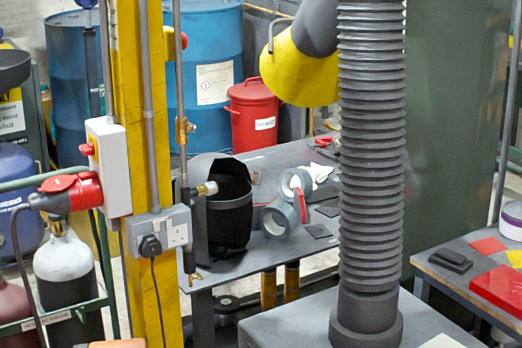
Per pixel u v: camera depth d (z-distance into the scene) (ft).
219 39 13.104
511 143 15.776
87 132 5.013
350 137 5.047
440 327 5.839
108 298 7.019
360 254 5.251
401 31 4.889
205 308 6.589
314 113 18.947
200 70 13.200
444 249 6.568
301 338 5.748
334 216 7.457
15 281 11.406
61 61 12.103
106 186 4.921
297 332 5.825
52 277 6.777
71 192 4.878
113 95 4.869
